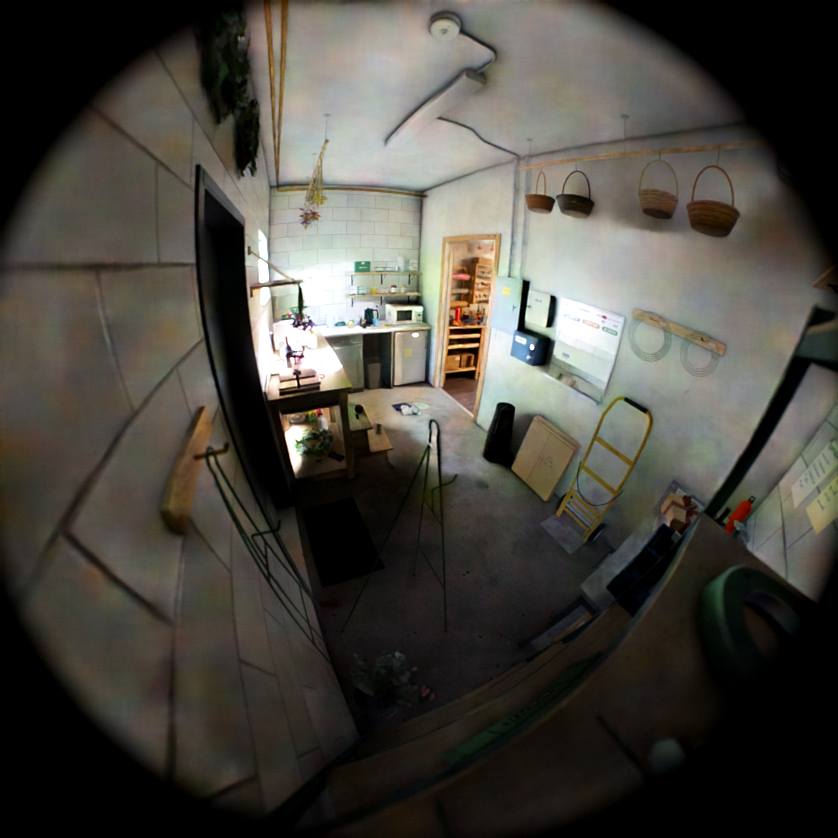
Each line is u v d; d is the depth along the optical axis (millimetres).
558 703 159
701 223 593
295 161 1828
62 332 113
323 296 3525
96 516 136
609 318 1516
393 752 273
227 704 184
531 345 2095
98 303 162
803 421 464
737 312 708
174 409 380
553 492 2157
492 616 1341
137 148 153
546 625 941
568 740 115
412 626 1296
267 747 187
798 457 483
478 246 3855
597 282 1536
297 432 2721
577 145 1164
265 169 1784
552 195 1591
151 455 276
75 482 119
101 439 168
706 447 995
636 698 131
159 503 267
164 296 341
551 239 1773
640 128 700
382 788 204
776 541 386
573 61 455
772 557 362
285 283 1486
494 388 2889
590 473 1704
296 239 2979
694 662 137
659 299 1146
